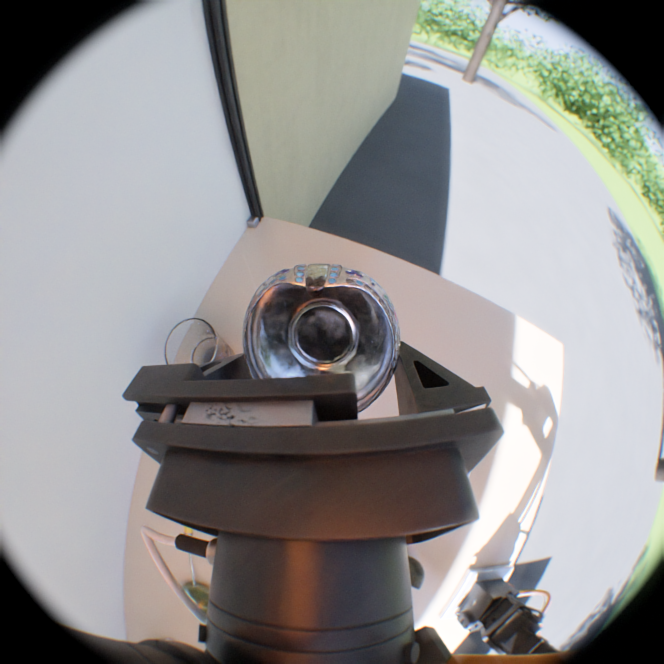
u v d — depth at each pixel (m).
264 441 0.050
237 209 0.369
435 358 0.388
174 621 0.193
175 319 0.326
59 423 0.137
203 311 0.379
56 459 0.127
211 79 0.146
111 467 0.227
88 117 0.062
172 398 0.064
